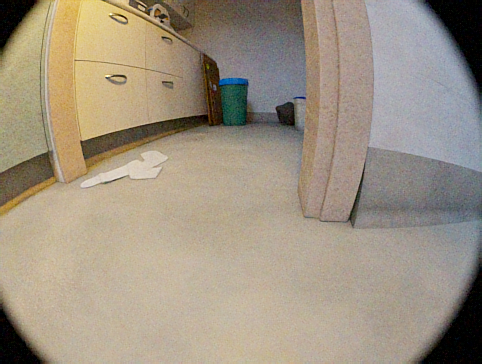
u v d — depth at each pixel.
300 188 0.342
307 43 0.232
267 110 2.106
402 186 0.215
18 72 0.181
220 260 0.207
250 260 0.206
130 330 0.107
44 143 0.367
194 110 1.599
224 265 0.199
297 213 0.298
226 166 0.546
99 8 0.372
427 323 0.057
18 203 0.290
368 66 0.157
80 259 0.178
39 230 0.210
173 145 0.900
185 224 0.278
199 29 1.799
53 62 0.281
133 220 0.282
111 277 0.164
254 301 0.151
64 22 0.239
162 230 0.261
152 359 0.085
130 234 0.246
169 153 0.736
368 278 0.149
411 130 0.178
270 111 2.102
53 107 0.343
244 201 0.345
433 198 0.197
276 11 1.499
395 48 0.135
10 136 0.223
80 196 0.362
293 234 0.247
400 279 0.128
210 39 1.844
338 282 0.156
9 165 0.232
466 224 0.142
